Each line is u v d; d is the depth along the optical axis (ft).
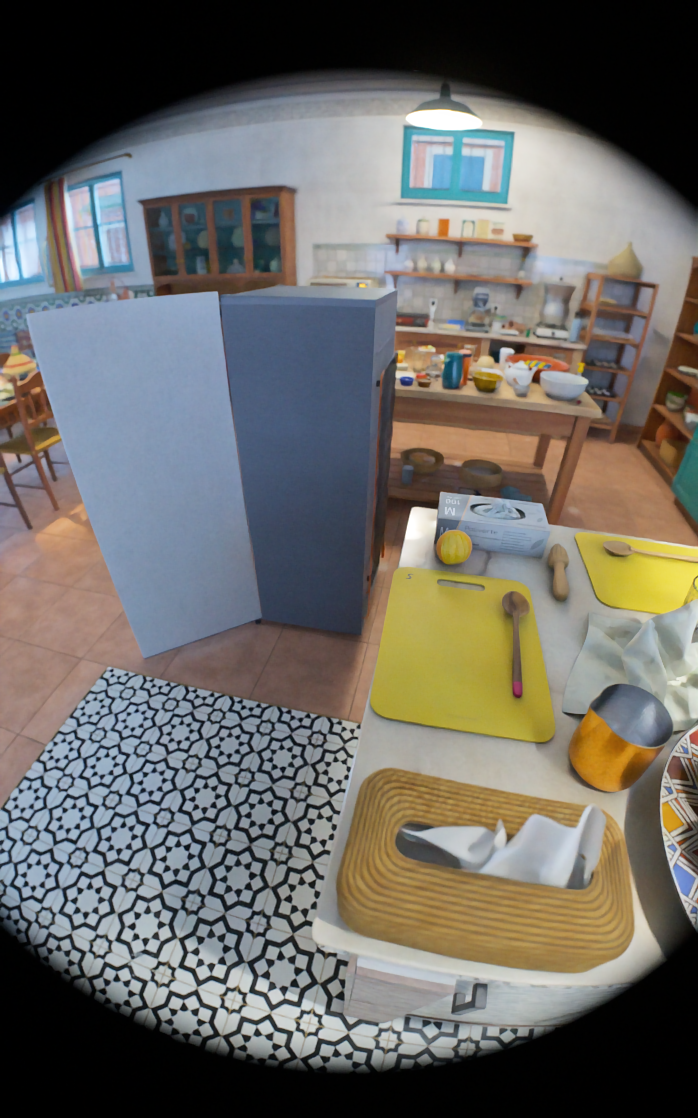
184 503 4.950
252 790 4.603
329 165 11.760
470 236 11.867
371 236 12.775
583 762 1.552
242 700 5.534
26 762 4.666
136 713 5.315
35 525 8.825
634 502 10.174
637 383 13.487
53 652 6.047
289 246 12.905
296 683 5.770
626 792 1.550
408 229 12.126
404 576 2.577
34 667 5.806
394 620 2.276
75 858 3.891
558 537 2.987
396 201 11.980
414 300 13.643
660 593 2.492
